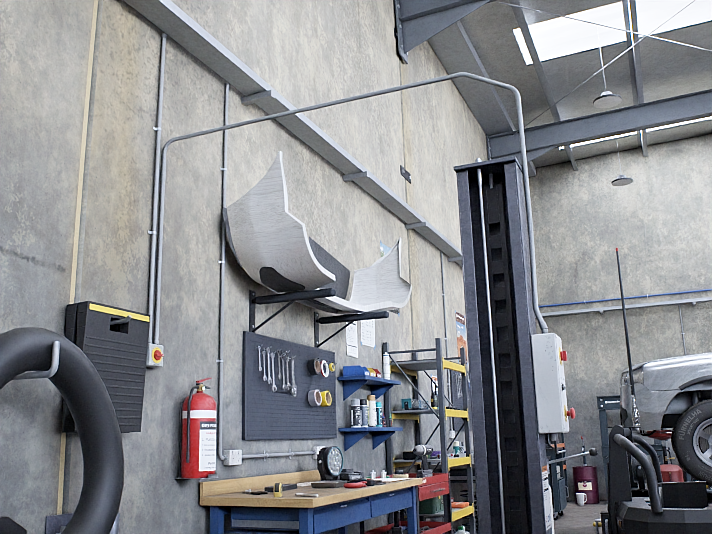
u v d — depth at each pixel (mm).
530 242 2653
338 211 5478
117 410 2857
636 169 12632
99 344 2790
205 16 4027
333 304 4341
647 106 10586
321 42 5569
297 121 4659
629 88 10486
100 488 2376
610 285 12392
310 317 4814
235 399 3850
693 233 12015
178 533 3266
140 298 3230
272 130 4627
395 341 6315
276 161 3659
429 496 4927
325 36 5660
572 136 10957
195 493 3423
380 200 6254
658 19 8836
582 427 12076
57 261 2792
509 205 2609
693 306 11772
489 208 2726
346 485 3799
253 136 4384
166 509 3210
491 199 2730
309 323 4789
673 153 12428
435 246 7888
